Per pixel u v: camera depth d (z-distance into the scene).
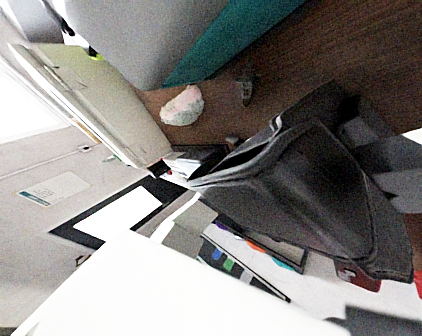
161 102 0.254
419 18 0.066
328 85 0.078
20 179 1.144
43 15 0.911
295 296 1.140
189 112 0.194
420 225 0.136
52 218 1.311
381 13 0.071
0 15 0.973
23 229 1.197
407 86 0.082
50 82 0.204
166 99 0.238
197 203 0.069
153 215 2.073
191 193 2.532
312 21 0.086
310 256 1.353
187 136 0.289
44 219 1.276
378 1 0.069
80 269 0.066
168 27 0.087
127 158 0.304
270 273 1.331
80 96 0.231
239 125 0.182
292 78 0.112
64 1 0.148
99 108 0.250
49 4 0.159
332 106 0.065
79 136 1.356
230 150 0.234
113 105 0.264
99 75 0.241
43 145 1.203
